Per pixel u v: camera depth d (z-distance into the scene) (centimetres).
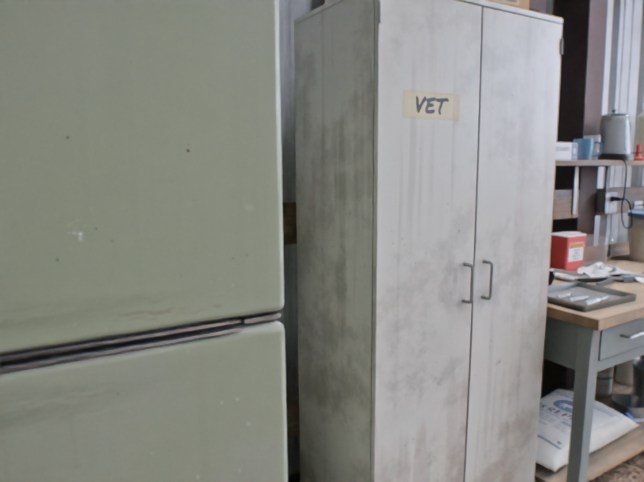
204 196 64.7
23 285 55.6
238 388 70.5
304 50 157.1
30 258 55.7
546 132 161.8
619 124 235.9
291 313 200.7
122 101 58.4
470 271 152.0
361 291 140.8
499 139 151.3
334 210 149.6
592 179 255.6
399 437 146.0
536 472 190.4
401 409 145.0
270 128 68.1
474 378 159.1
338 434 158.2
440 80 137.1
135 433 64.0
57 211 56.5
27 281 55.8
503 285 160.4
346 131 140.8
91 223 58.4
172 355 65.2
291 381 204.6
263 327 71.9
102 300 60.1
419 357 146.0
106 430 62.1
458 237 147.8
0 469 56.6
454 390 155.1
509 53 149.1
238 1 63.7
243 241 68.2
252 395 71.8
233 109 65.2
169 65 60.5
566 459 188.8
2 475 56.8
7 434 56.6
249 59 65.4
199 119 63.2
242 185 67.1
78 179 57.1
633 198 277.3
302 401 178.2
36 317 56.7
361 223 138.2
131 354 62.7
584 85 252.0
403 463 148.2
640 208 282.2
